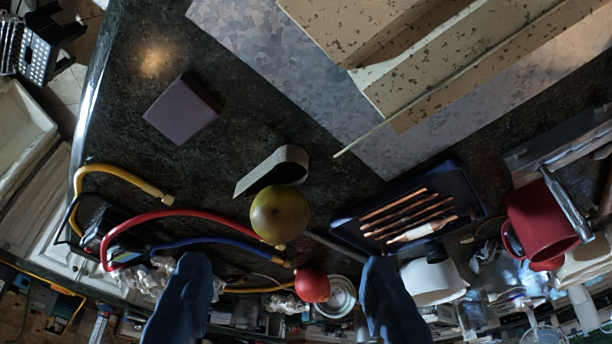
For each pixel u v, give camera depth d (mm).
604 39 145
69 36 797
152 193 305
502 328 2157
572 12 92
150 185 302
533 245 264
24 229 928
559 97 200
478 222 380
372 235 399
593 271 483
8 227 863
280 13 162
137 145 260
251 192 291
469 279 617
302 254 463
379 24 112
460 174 286
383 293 120
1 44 592
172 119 218
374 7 106
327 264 499
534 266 404
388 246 425
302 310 653
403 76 132
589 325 828
